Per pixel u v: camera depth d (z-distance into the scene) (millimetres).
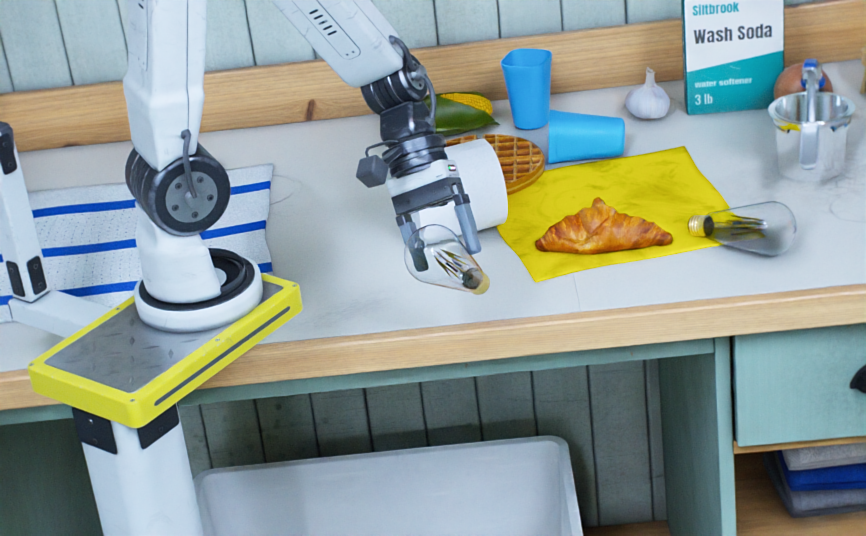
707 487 2274
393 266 2136
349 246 2196
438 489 2727
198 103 1725
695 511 2454
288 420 2831
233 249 2215
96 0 2484
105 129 2560
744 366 2036
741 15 2341
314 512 2747
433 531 2762
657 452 2863
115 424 1761
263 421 2832
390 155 1806
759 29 2349
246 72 2517
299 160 2440
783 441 2087
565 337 1985
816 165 2062
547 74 2405
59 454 2547
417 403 2815
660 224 2148
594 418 2830
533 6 2490
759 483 2469
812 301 1963
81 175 2482
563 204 2226
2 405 2027
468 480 2720
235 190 2367
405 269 2126
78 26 2503
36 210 2386
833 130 2169
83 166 2508
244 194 2353
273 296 1859
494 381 2796
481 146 2150
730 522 2166
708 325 1978
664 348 2045
